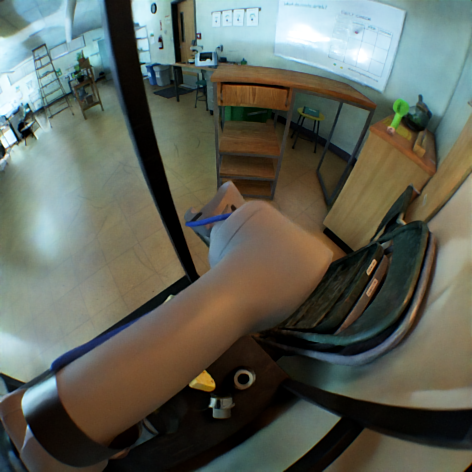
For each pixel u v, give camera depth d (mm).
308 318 581
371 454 79
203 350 75
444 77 626
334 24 1084
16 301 1008
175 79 2735
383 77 1138
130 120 160
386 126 792
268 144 1343
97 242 1400
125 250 1369
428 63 674
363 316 359
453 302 153
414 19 455
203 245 1410
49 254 1308
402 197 662
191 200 1655
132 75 128
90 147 2302
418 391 107
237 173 1475
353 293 432
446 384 76
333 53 1355
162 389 60
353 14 857
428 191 541
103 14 69
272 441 241
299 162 2009
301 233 115
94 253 1342
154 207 1610
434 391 85
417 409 60
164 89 3738
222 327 83
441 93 750
